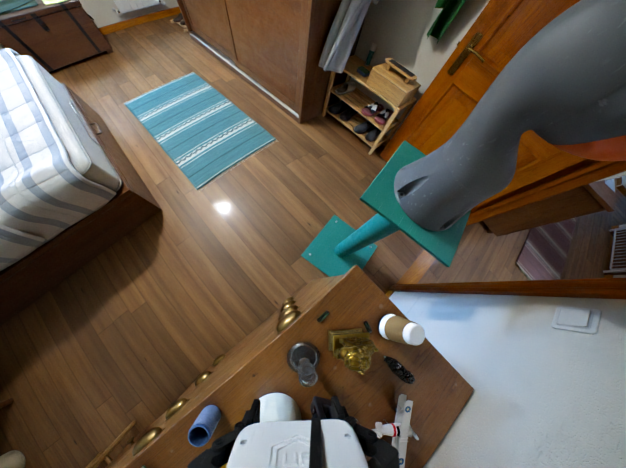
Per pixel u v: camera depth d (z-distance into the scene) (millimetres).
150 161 1426
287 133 1682
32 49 1356
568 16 144
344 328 406
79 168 747
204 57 1905
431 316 784
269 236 1380
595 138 169
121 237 1201
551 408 276
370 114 1440
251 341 708
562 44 150
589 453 206
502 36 657
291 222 1432
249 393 342
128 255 1195
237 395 338
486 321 544
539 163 846
